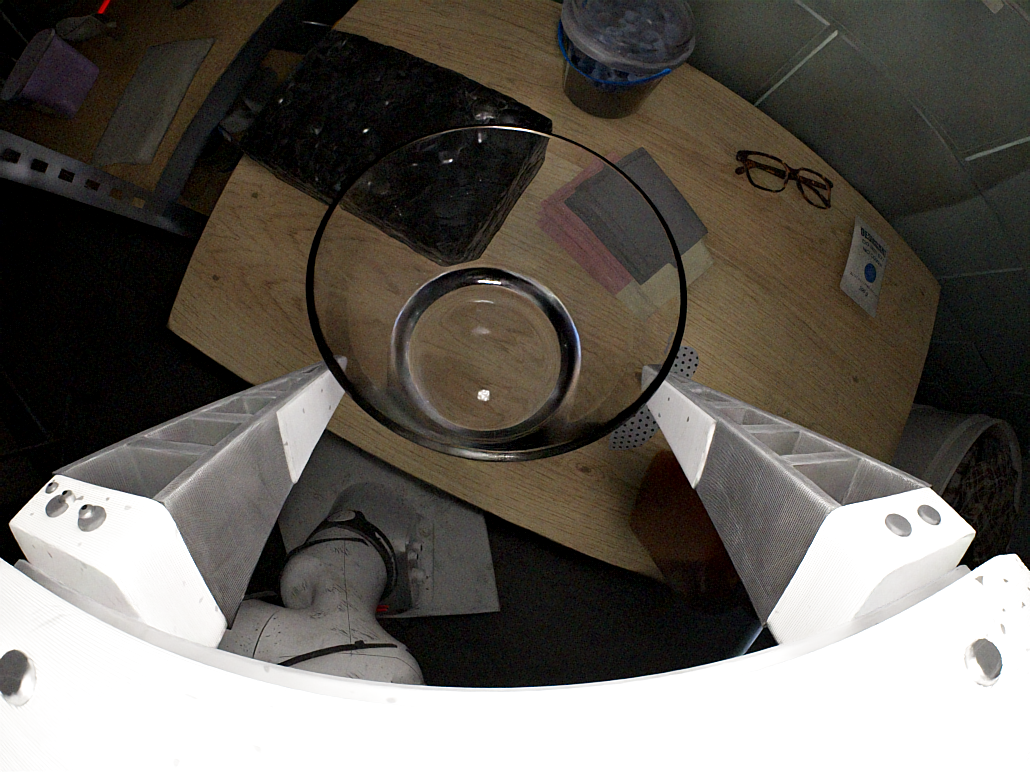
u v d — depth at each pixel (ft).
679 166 1.282
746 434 0.214
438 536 2.002
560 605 4.328
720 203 1.299
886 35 0.614
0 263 3.260
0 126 0.813
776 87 1.167
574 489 1.350
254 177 1.212
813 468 0.182
